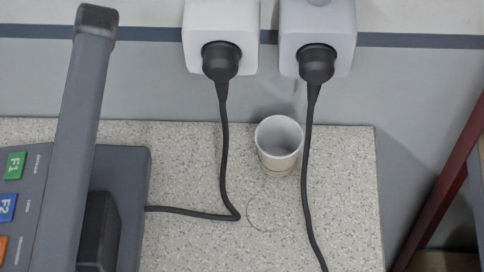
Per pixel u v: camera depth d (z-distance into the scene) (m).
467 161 0.851
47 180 0.538
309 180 0.827
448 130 0.880
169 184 0.824
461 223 1.128
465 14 0.689
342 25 0.631
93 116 0.569
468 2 0.674
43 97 0.844
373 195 0.817
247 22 0.633
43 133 0.860
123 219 0.764
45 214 0.519
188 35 0.638
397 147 0.922
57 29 0.730
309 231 0.787
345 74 0.683
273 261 0.776
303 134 0.787
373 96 0.819
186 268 0.772
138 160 0.801
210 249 0.783
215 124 0.866
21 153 0.806
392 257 1.270
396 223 1.137
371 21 0.703
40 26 0.726
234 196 0.816
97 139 0.855
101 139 0.855
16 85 0.823
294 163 0.820
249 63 0.672
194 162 0.839
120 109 0.862
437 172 0.979
